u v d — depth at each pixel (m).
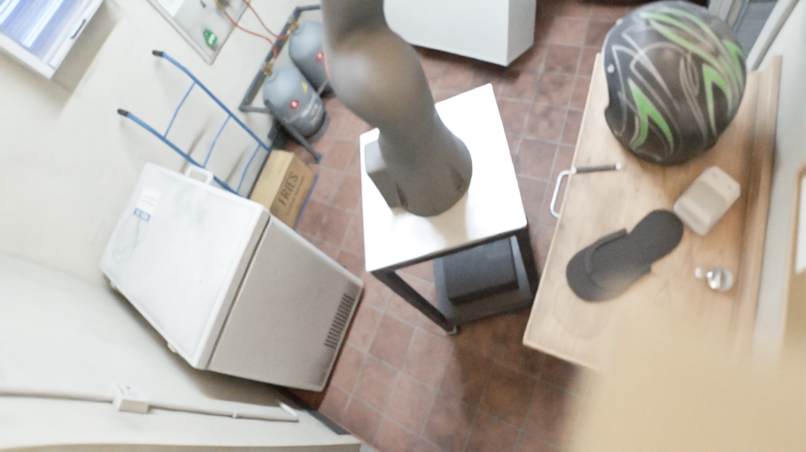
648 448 0.080
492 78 2.211
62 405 0.747
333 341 1.878
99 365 1.021
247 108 2.281
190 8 1.886
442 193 0.967
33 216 1.488
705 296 0.647
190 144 2.108
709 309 0.637
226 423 1.176
